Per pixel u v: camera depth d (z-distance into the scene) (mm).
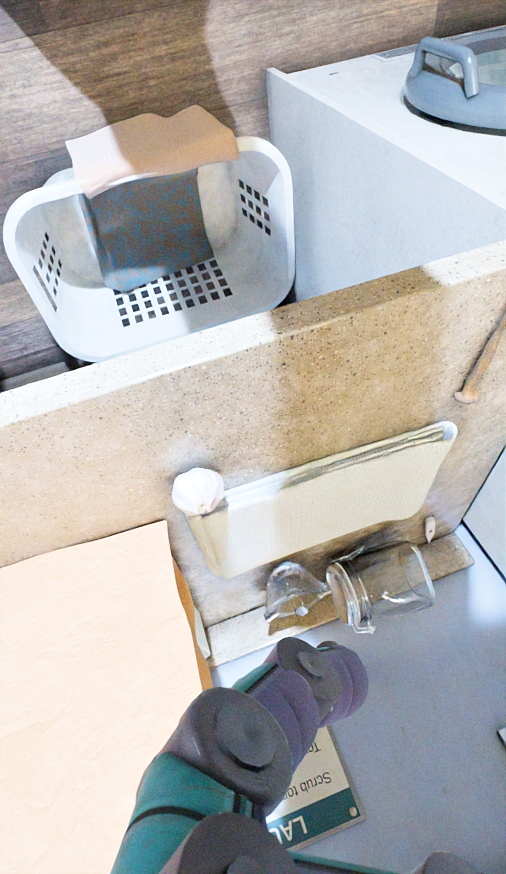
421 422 512
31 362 1295
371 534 726
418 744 676
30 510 403
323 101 774
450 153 613
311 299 370
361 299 363
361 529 695
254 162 938
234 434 417
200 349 346
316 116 810
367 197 738
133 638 404
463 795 633
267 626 790
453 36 988
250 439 431
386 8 939
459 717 691
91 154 823
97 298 1144
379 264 773
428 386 462
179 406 366
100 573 448
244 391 378
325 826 626
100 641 404
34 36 800
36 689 375
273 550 593
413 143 648
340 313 354
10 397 338
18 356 1267
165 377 339
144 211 1066
